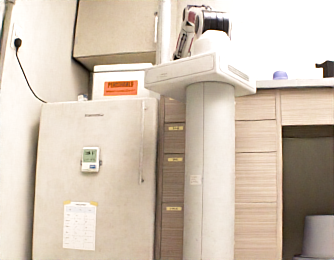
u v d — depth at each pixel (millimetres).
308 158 2199
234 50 2428
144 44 2275
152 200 1733
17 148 1857
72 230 1785
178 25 2549
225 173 1413
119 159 1802
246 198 1677
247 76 1550
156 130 1808
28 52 1959
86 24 2396
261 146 1706
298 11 2380
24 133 1917
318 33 2325
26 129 1935
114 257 1716
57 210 1824
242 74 1521
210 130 1432
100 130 1852
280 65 2343
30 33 1974
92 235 1758
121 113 1844
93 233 1759
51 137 1906
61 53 2281
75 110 1904
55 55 2216
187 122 1497
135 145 1798
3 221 1721
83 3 2435
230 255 1376
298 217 2147
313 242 1726
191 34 2099
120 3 2370
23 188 1888
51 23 2172
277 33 2386
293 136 2214
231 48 1563
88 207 1789
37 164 1896
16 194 1831
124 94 1994
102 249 1736
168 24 1647
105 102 1875
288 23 2380
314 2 2367
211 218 1370
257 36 2412
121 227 1737
